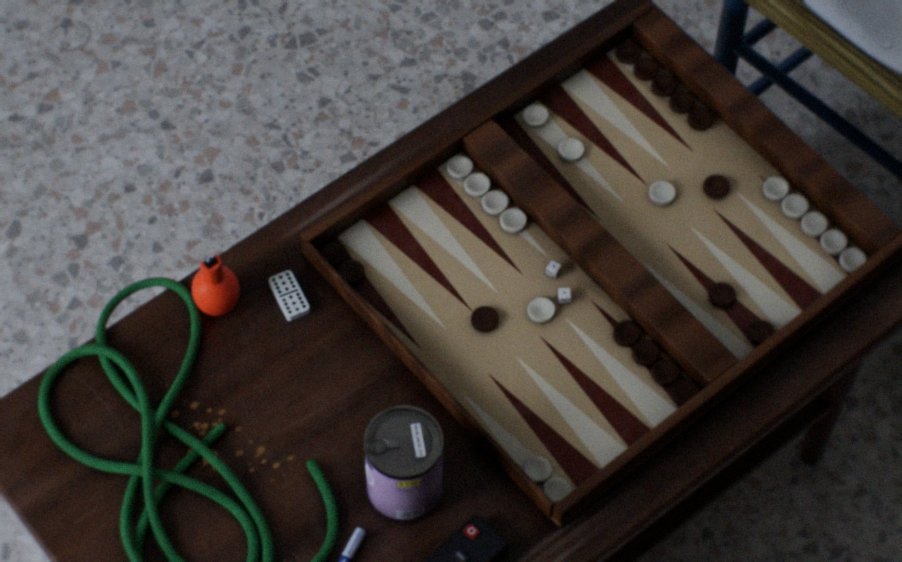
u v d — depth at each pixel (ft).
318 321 6.577
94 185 8.521
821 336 6.553
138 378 6.399
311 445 6.339
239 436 6.355
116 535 6.171
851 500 7.755
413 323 6.544
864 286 6.629
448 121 7.002
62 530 6.178
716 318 6.558
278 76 8.827
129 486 6.226
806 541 7.664
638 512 6.220
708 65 6.993
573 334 6.525
